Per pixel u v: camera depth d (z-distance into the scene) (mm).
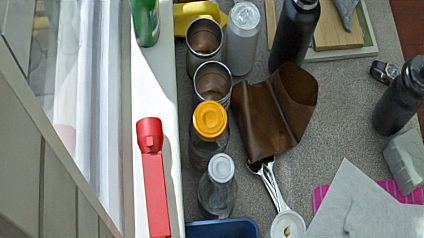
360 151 948
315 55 1004
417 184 864
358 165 937
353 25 1016
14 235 170
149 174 722
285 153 937
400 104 836
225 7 1046
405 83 792
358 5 1058
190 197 897
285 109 909
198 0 1032
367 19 1046
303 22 802
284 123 957
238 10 863
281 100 908
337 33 1006
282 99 902
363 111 979
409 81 787
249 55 919
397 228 892
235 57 922
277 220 703
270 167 906
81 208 300
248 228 808
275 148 915
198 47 988
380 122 918
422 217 903
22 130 190
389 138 961
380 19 1064
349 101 985
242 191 907
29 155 198
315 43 994
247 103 904
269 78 984
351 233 863
